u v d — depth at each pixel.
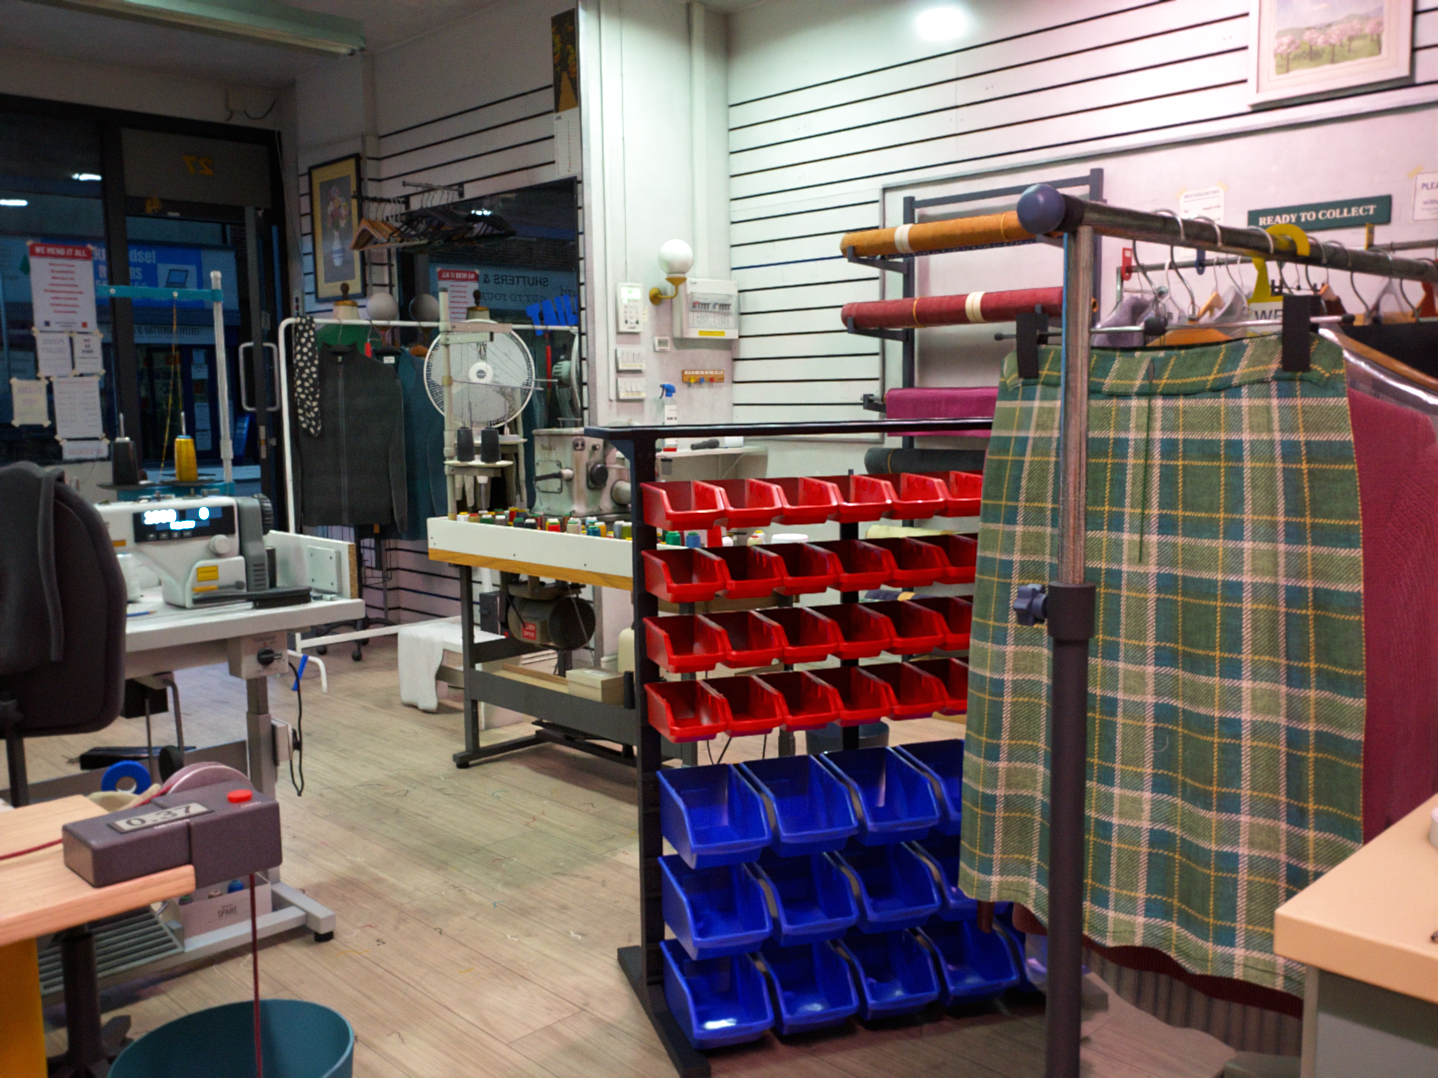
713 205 5.526
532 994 2.539
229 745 2.948
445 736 4.466
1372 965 0.687
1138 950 1.344
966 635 2.330
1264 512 1.145
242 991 2.571
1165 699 1.241
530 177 5.270
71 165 6.248
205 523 2.652
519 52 5.243
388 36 5.774
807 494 2.349
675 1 5.286
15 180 6.081
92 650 1.799
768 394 5.533
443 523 3.946
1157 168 4.196
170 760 2.515
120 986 2.601
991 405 4.354
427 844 3.395
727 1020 2.353
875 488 2.309
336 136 6.260
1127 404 1.232
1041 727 1.352
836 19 5.071
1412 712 1.140
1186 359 1.186
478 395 5.099
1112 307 4.358
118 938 2.561
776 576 2.216
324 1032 1.074
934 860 2.387
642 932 2.441
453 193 5.581
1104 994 2.443
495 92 5.388
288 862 3.280
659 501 2.205
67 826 0.867
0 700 1.777
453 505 3.982
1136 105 4.209
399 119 5.948
